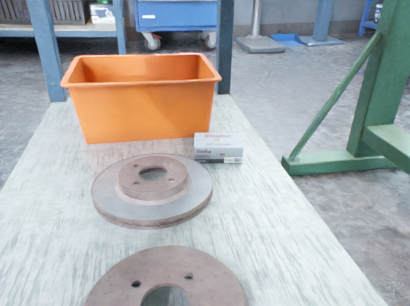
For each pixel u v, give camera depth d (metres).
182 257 0.511
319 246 0.613
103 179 0.754
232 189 0.761
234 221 0.667
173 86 0.896
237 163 0.859
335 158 1.218
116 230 0.644
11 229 0.649
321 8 3.021
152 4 2.631
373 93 1.112
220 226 0.654
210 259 0.508
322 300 0.518
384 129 1.140
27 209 0.699
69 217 0.677
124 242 0.617
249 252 0.597
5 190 0.756
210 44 2.895
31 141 0.956
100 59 1.097
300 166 1.191
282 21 3.360
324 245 0.615
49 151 0.908
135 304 0.443
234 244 0.613
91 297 0.453
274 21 3.346
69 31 2.452
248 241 0.620
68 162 0.860
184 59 1.140
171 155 0.850
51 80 1.184
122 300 0.449
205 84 0.908
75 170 0.827
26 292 0.529
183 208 0.666
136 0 2.618
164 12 2.670
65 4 2.505
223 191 0.754
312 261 0.582
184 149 0.923
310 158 1.217
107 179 0.755
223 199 0.728
